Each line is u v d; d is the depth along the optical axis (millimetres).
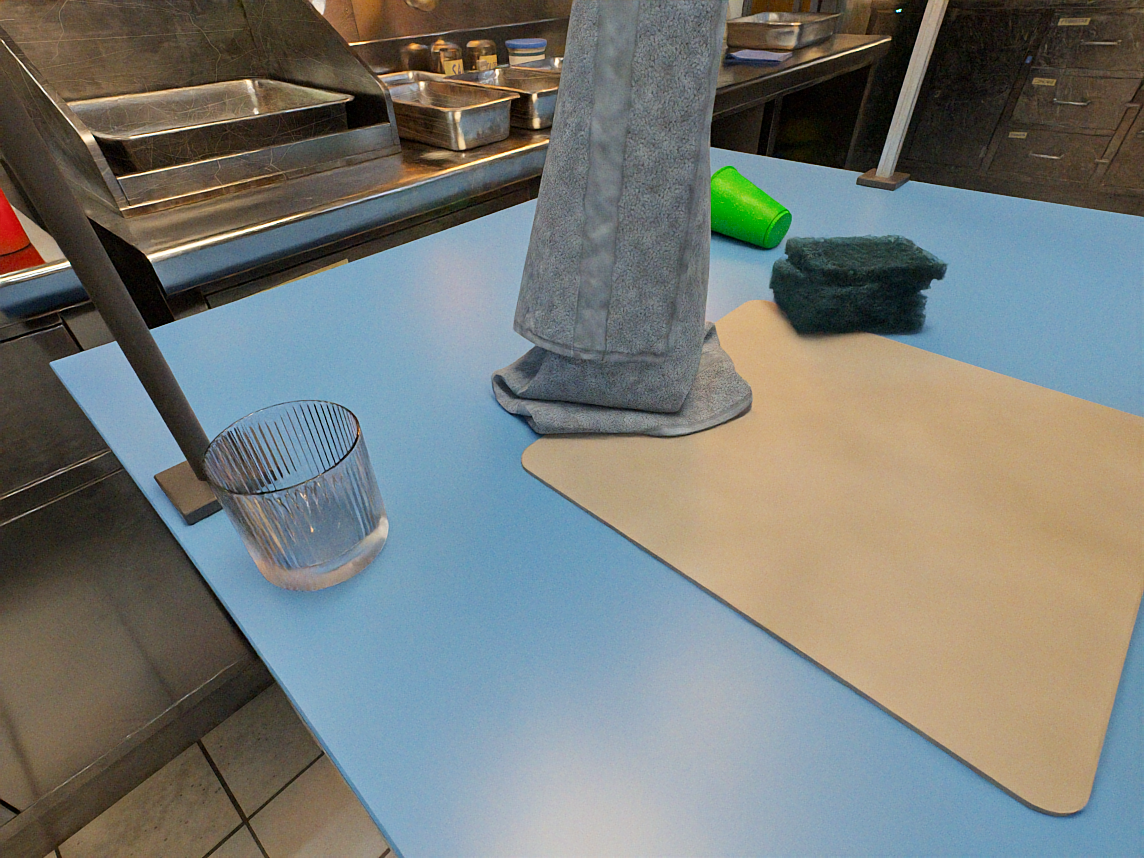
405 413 510
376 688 318
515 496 427
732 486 424
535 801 274
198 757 1111
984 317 610
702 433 471
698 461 445
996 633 330
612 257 397
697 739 293
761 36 1760
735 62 1605
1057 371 531
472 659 329
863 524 393
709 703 307
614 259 397
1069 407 484
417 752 292
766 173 1021
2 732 820
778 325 603
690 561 372
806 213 863
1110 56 2684
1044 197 3086
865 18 3142
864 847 258
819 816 267
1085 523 389
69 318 684
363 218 814
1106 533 383
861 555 373
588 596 359
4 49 716
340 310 665
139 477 455
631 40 336
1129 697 306
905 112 884
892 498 410
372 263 766
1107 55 2688
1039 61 2832
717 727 297
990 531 386
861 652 322
